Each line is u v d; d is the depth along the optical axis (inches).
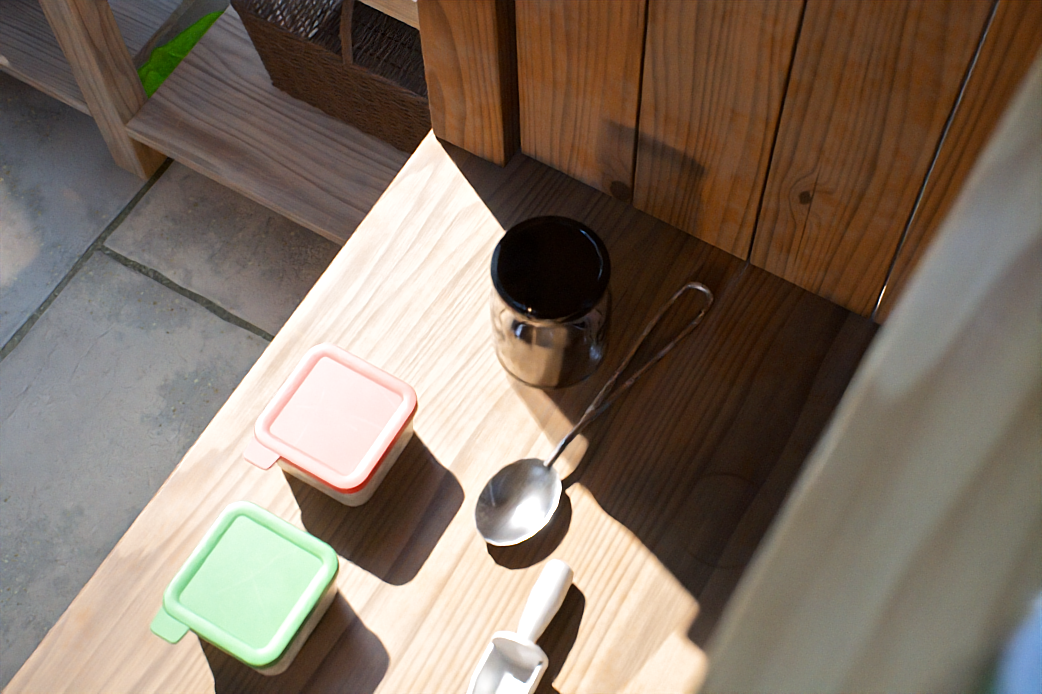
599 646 41.78
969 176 38.45
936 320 15.98
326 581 40.38
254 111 86.85
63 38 81.02
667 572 42.72
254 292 88.01
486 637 41.94
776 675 14.29
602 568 42.80
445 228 48.05
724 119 41.90
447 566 42.89
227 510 41.35
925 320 15.99
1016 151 16.94
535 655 40.36
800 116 40.04
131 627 42.25
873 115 38.48
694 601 42.33
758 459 44.26
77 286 88.29
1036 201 16.64
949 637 14.44
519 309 41.19
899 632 14.46
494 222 48.12
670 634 41.91
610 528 43.34
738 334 46.16
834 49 37.27
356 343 46.20
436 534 43.33
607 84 43.53
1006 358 15.77
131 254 89.29
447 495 43.87
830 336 46.08
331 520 43.58
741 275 47.10
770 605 14.59
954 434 15.39
